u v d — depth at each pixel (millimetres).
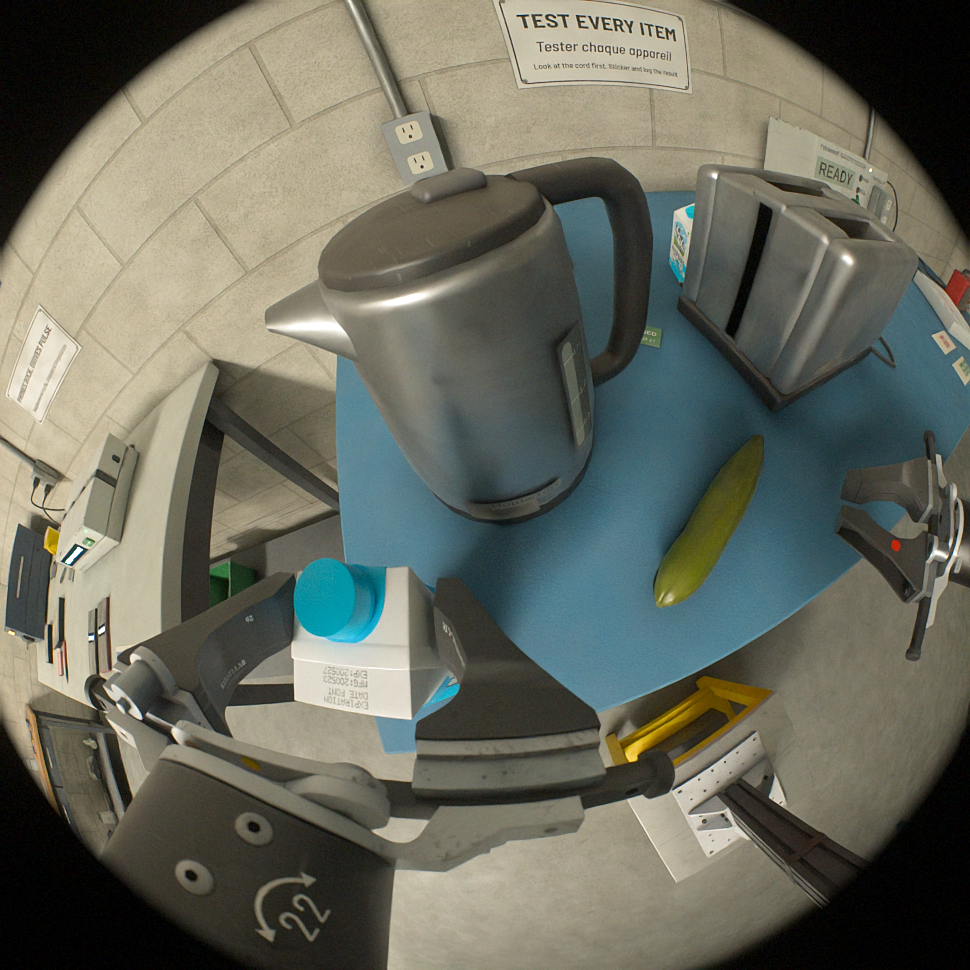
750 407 261
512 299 115
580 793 53
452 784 52
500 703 73
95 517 357
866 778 375
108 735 1100
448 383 139
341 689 113
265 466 928
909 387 206
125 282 315
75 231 153
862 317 146
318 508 1222
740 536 222
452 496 234
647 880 539
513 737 63
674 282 346
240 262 427
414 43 186
